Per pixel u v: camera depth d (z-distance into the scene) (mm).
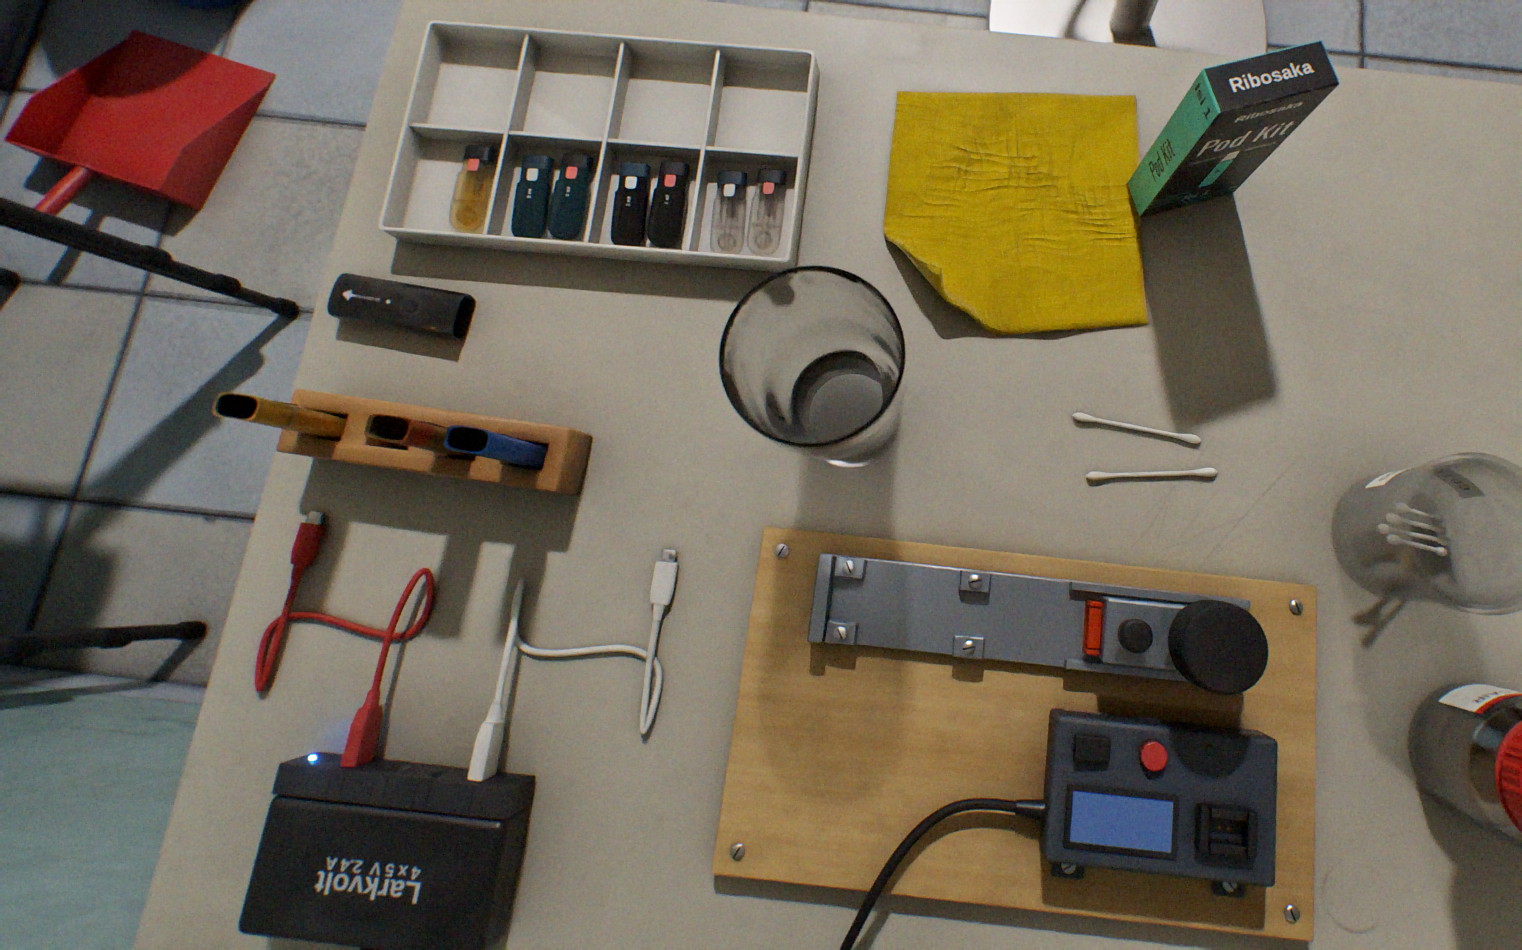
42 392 1291
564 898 452
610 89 554
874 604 470
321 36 1430
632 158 544
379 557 490
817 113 555
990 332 524
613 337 520
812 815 451
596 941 448
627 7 571
